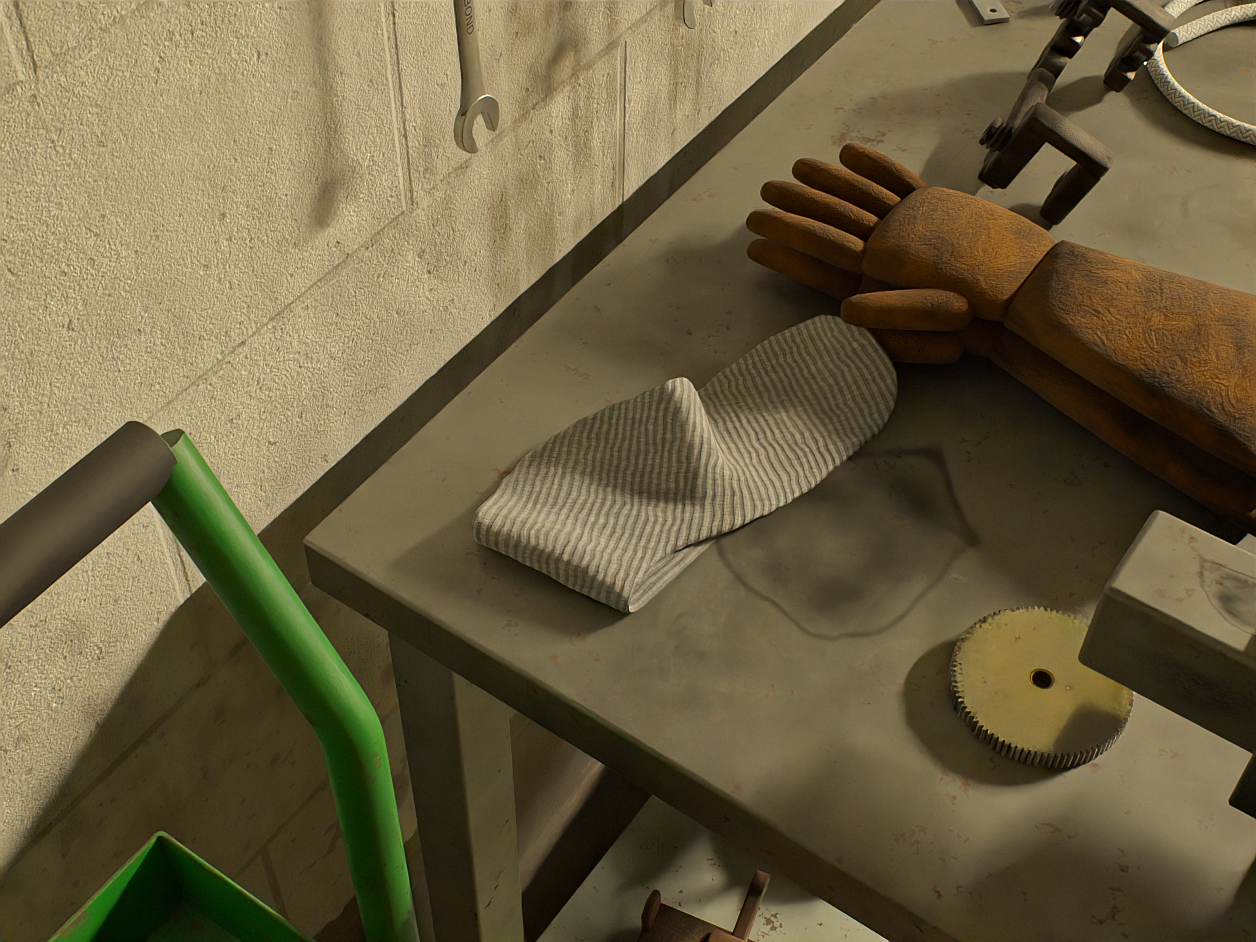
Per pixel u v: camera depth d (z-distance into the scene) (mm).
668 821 1608
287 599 659
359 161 849
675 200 1074
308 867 1173
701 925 1510
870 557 886
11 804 848
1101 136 1125
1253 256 1048
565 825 1610
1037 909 755
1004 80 1164
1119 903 758
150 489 619
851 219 987
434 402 1025
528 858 1562
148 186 729
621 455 915
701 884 1565
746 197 1077
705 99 1151
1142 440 909
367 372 946
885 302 939
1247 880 766
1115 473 927
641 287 1019
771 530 896
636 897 1555
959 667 828
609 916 1542
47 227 689
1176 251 1050
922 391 966
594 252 1115
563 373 971
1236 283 1031
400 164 881
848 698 827
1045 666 829
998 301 939
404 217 906
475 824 1122
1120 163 1106
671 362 978
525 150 981
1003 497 915
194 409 827
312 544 885
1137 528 902
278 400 885
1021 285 945
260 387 866
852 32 1198
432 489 911
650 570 872
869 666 840
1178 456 900
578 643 846
